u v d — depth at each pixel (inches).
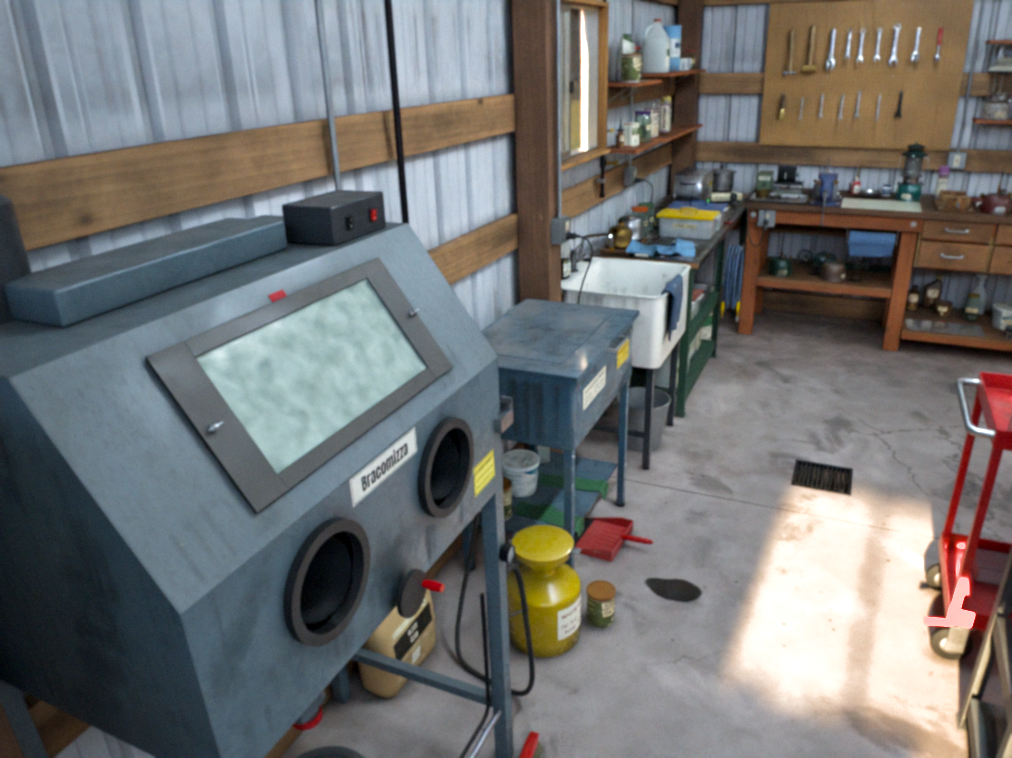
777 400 166.60
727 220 181.55
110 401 37.22
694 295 165.53
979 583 96.92
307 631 43.80
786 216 188.40
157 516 36.52
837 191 191.26
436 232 102.73
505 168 119.56
